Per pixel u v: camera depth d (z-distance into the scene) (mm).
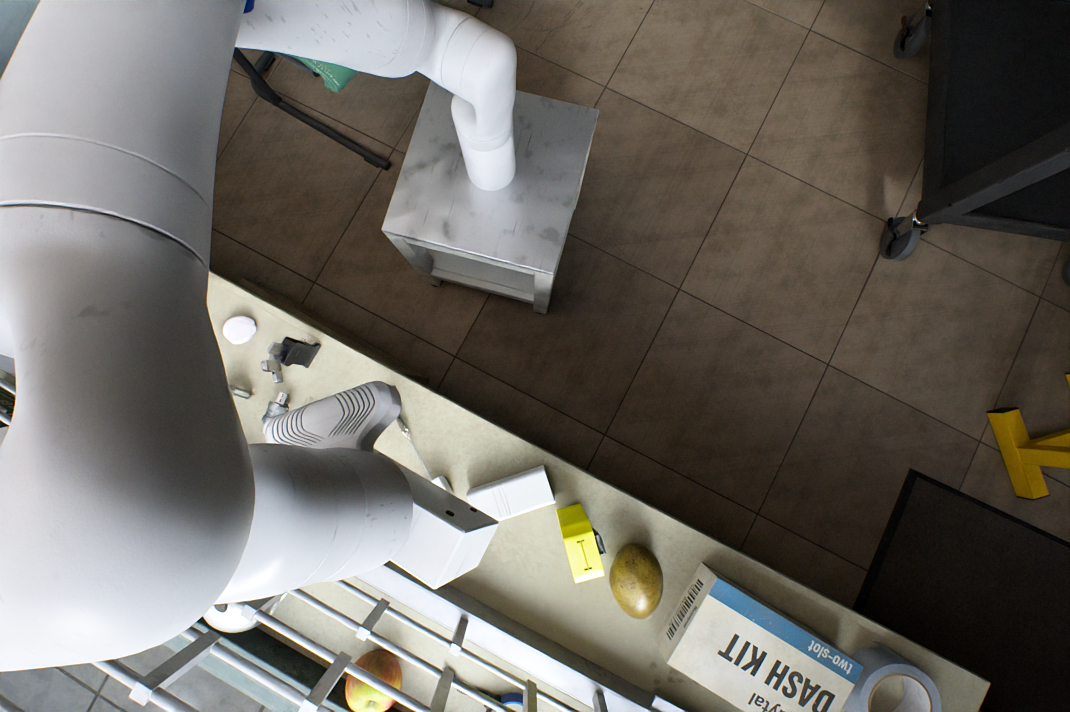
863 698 603
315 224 1330
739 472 1241
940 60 1159
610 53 1374
